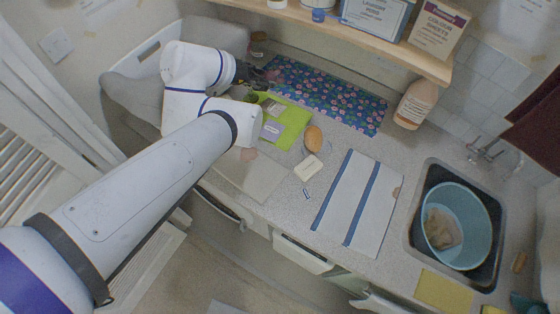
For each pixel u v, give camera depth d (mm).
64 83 600
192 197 1669
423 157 813
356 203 721
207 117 423
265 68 1014
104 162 734
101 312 965
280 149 816
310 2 618
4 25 304
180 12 872
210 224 1580
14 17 387
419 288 594
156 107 609
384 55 566
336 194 733
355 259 645
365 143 835
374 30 573
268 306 1336
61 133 539
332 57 949
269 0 627
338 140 838
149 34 805
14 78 367
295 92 944
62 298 120
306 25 623
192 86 503
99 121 797
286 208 718
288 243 1061
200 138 361
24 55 366
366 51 836
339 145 828
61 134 540
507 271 600
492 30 508
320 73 1005
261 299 1357
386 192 740
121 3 631
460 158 816
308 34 918
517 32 466
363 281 850
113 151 753
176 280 1387
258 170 766
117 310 1096
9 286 95
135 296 1225
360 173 769
